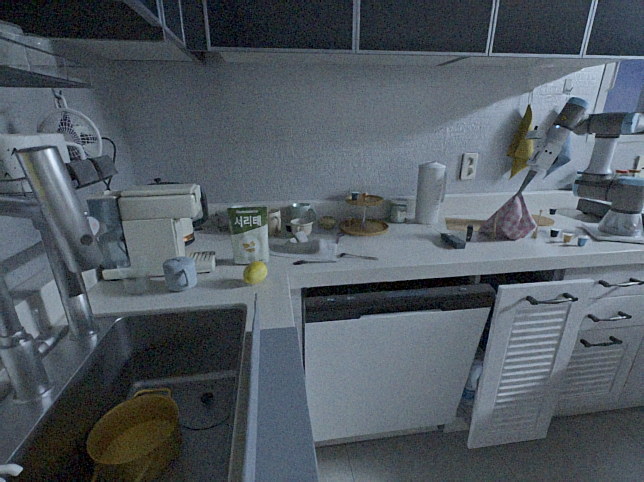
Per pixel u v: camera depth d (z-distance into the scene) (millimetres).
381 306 1028
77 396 614
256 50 1002
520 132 1557
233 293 875
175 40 866
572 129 1104
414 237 1289
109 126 1193
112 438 697
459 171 1586
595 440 1386
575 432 1422
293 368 600
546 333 1102
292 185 1496
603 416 1498
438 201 1423
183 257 902
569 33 1115
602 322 1266
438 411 1289
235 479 417
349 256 1111
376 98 1420
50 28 717
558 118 1111
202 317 823
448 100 1466
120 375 782
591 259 1131
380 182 1549
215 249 1181
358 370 1111
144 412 736
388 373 1140
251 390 435
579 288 1050
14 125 745
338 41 1026
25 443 485
